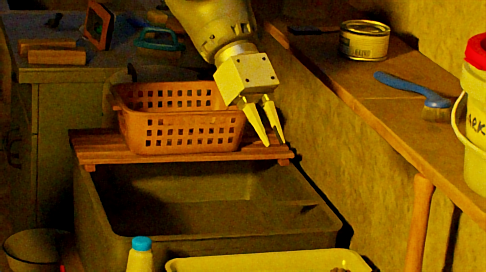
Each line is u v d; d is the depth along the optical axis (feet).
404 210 7.370
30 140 11.164
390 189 7.576
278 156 9.033
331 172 8.620
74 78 10.950
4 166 15.957
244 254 7.636
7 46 11.881
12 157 13.094
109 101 8.808
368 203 7.943
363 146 8.005
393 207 7.536
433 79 6.517
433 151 5.386
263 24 7.555
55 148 11.169
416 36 7.137
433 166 5.198
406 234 7.349
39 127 11.047
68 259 9.212
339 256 7.821
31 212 11.345
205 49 5.721
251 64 5.661
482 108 4.778
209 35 5.669
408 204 7.309
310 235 7.946
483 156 4.766
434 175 5.161
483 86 4.693
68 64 11.092
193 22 5.726
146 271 7.201
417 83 6.417
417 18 7.117
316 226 8.398
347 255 7.811
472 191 4.949
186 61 11.555
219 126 8.820
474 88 4.750
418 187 6.272
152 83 9.255
